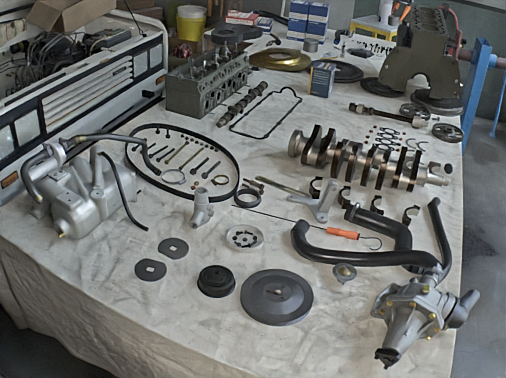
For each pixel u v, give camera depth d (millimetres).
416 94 1800
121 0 3987
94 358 893
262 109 1605
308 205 1083
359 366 647
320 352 678
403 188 1114
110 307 719
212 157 1273
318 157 1175
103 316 752
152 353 730
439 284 840
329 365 650
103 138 1042
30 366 1167
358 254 865
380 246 949
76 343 897
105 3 2527
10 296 958
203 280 798
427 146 1434
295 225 972
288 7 3871
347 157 1248
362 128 1526
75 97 1877
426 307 641
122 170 997
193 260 879
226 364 639
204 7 3983
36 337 1303
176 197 1079
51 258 809
